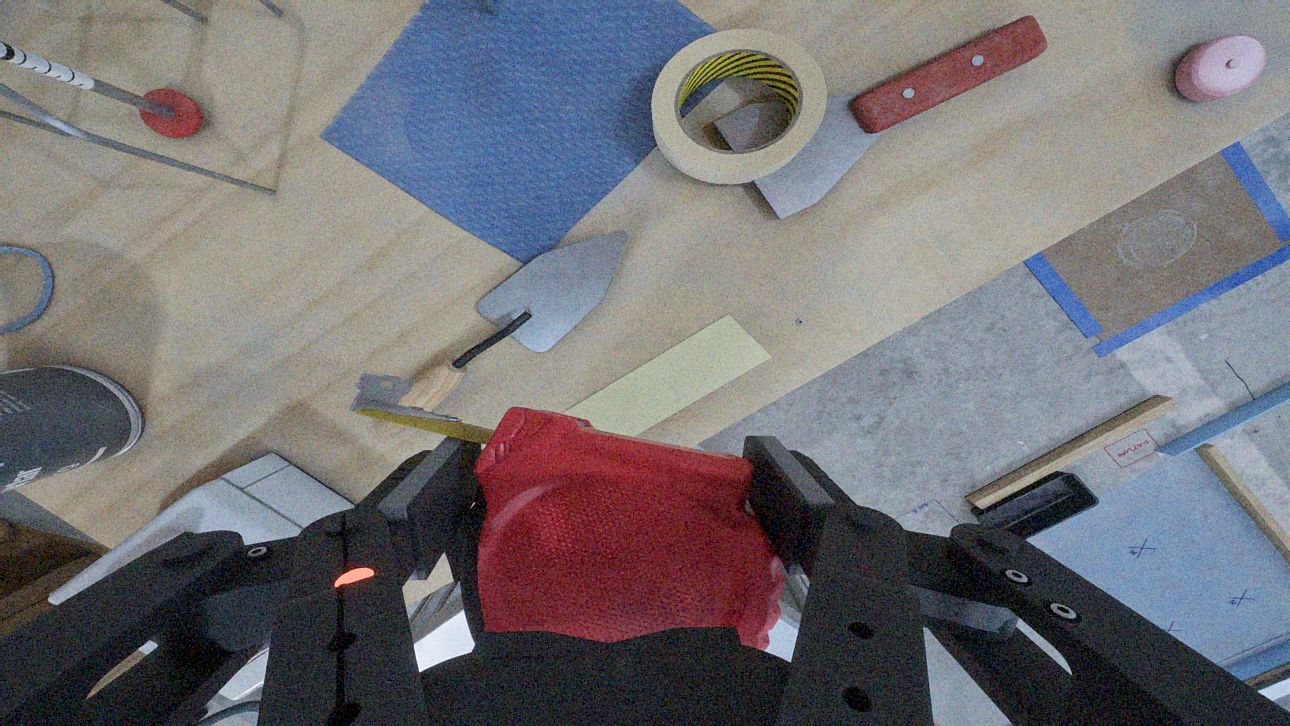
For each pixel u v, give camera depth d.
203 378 0.363
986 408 1.223
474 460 0.111
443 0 0.296
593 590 0.091
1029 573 0.063
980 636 0.069
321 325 0.353
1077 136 0.323
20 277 0.342
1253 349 1.187
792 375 0.367
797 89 0.282
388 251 0.340
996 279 1.136
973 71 0.294
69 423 0.323
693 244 0.340
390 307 0.350
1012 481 1.239
